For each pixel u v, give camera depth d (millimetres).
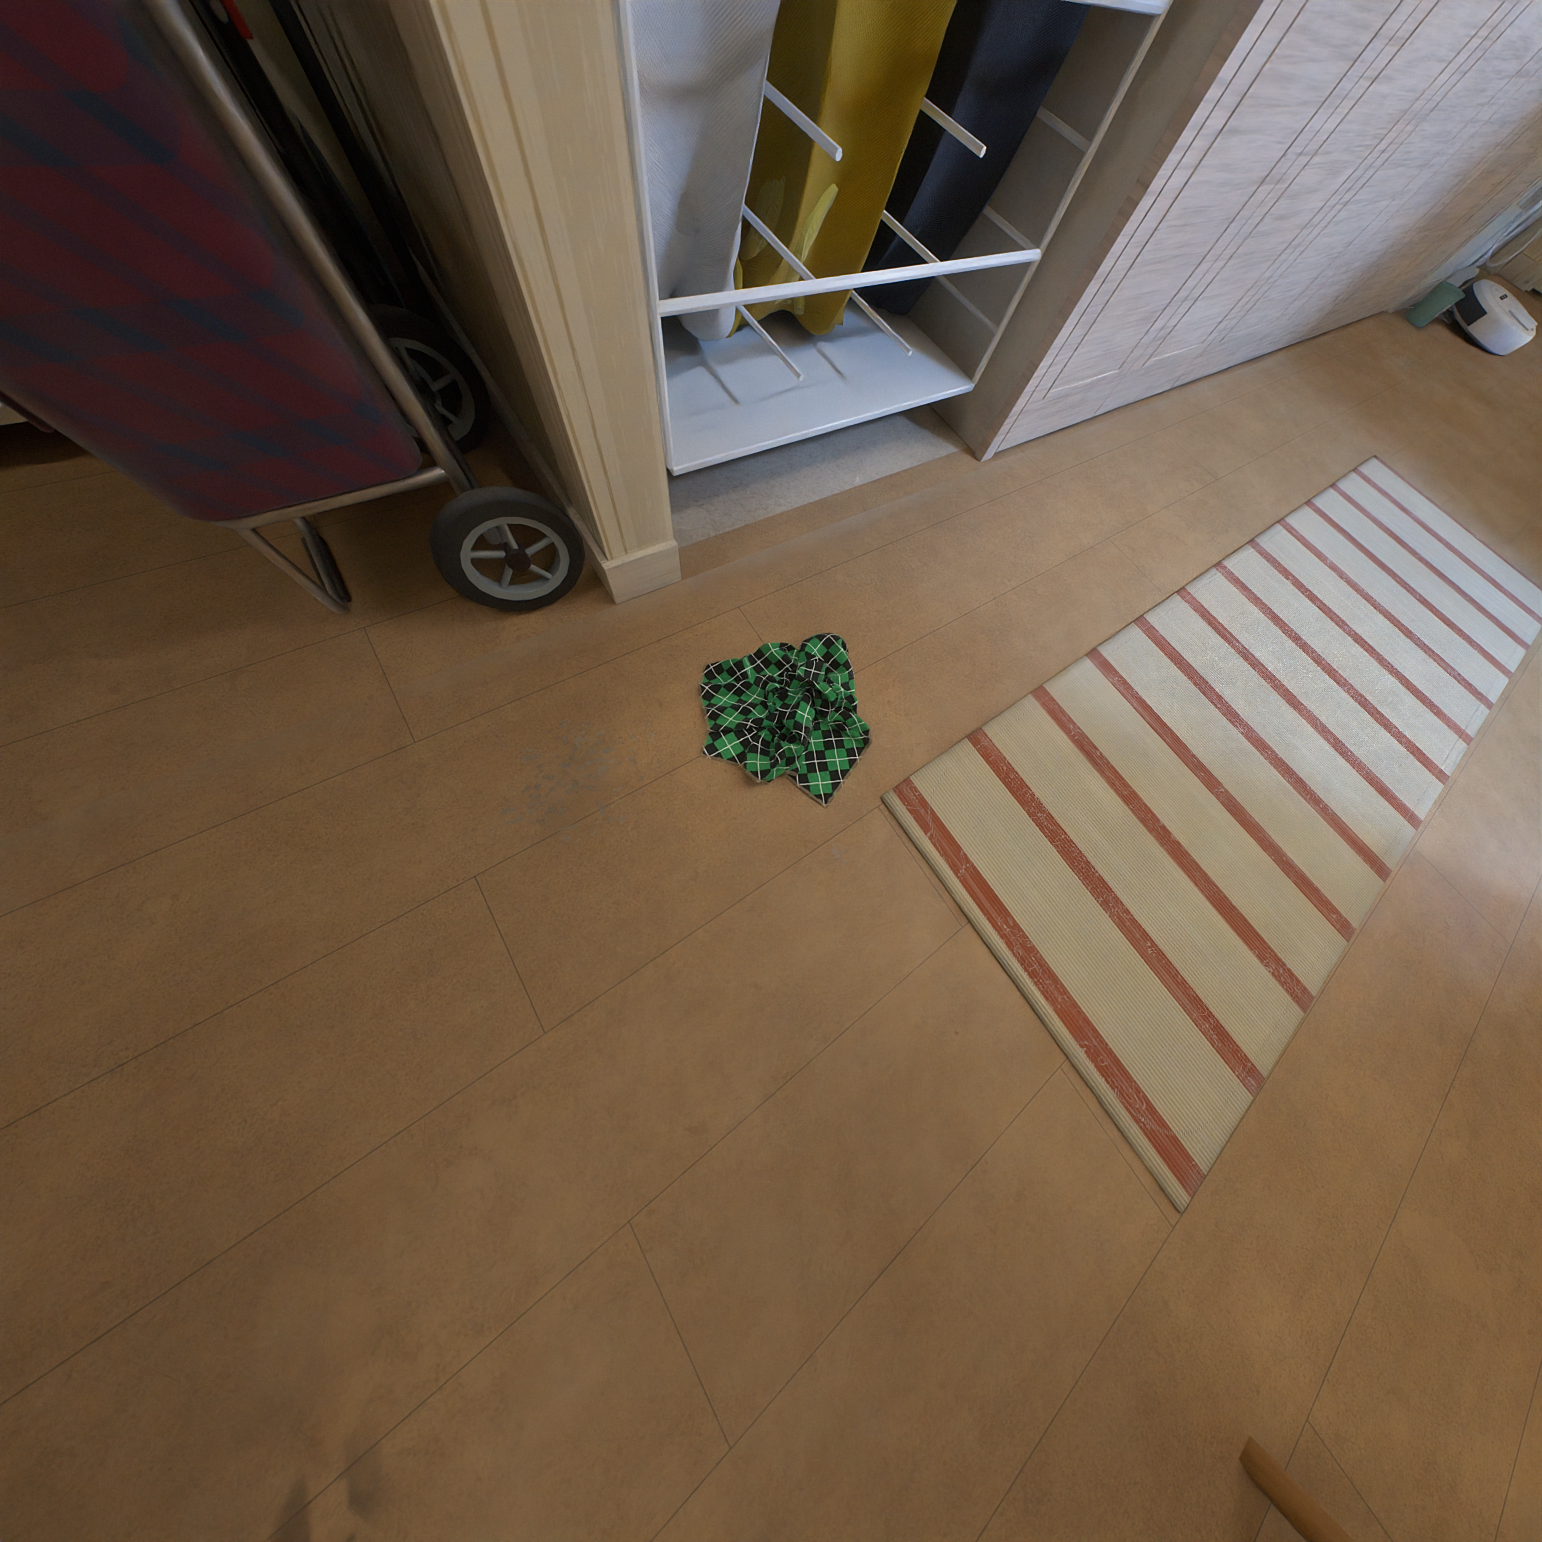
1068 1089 470
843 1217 399
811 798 538
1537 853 718
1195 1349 409
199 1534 285
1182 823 613
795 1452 343
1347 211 809
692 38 357
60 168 207
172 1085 356
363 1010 393
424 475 401
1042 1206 428
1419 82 618
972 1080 457
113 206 222
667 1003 435
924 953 495
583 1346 344
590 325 328
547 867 460
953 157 547
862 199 522
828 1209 399
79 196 215
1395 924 619
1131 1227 435
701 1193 388
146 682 458
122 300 244
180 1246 327
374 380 345
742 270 598
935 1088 449
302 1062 374
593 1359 342
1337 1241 462
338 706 482
